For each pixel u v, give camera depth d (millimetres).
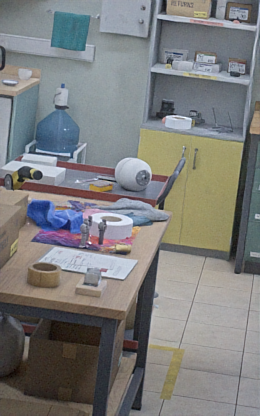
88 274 3322
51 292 3283
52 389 3980
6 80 6538
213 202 6542
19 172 4266
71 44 6798
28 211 3979
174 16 6489
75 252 3677
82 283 3330
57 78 6925
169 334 5304
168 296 5847
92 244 3807
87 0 6843
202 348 5177
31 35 6905
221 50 6775
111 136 6940
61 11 6868
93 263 3579
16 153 6548
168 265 6382
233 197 6527
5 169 4615
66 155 6691
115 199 4508
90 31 6866
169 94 6842
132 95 6893
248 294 6037
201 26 6768
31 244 3730
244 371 4964
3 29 6918
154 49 6576
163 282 6066
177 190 6554
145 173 4658
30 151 6642
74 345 3951
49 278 3317
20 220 3887
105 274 3487
